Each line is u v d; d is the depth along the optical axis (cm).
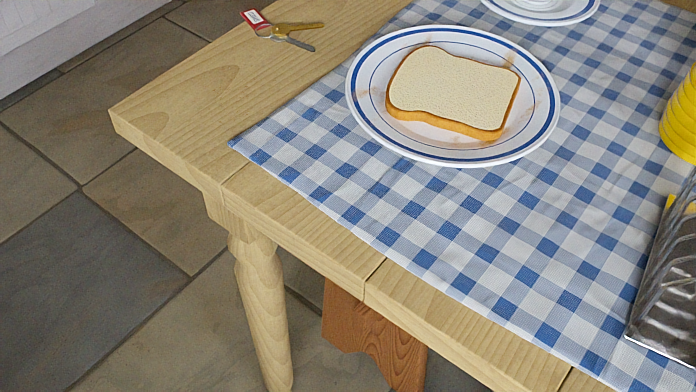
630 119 60.3
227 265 140.1
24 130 167.8
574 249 50.3
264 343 95.7
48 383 121.4
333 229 51.6
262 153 56.8
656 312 45.7
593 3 70.6
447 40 66.1
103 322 130.3
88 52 190.3
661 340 44.2
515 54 64.4
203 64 65.6
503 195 53.8
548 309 46.5
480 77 61.2
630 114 60.9
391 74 63.2
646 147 57.9
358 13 72.0
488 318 46.3
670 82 64.2
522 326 45.6
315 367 124.5
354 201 53.2
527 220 52.2
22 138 166.2
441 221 51.8
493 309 46.6
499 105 58.6
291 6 72.8
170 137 58.5
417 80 60.8
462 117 57.4
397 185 54.4
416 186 54.4
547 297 47.3
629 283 48.0
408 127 58.2
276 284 84.3
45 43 178.5
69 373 122.8
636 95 62.7
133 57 188.8
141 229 146.4
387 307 48.5
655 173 55.8
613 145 57.9
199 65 65.5
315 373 123.6
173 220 148.2
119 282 136.8
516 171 55.6
